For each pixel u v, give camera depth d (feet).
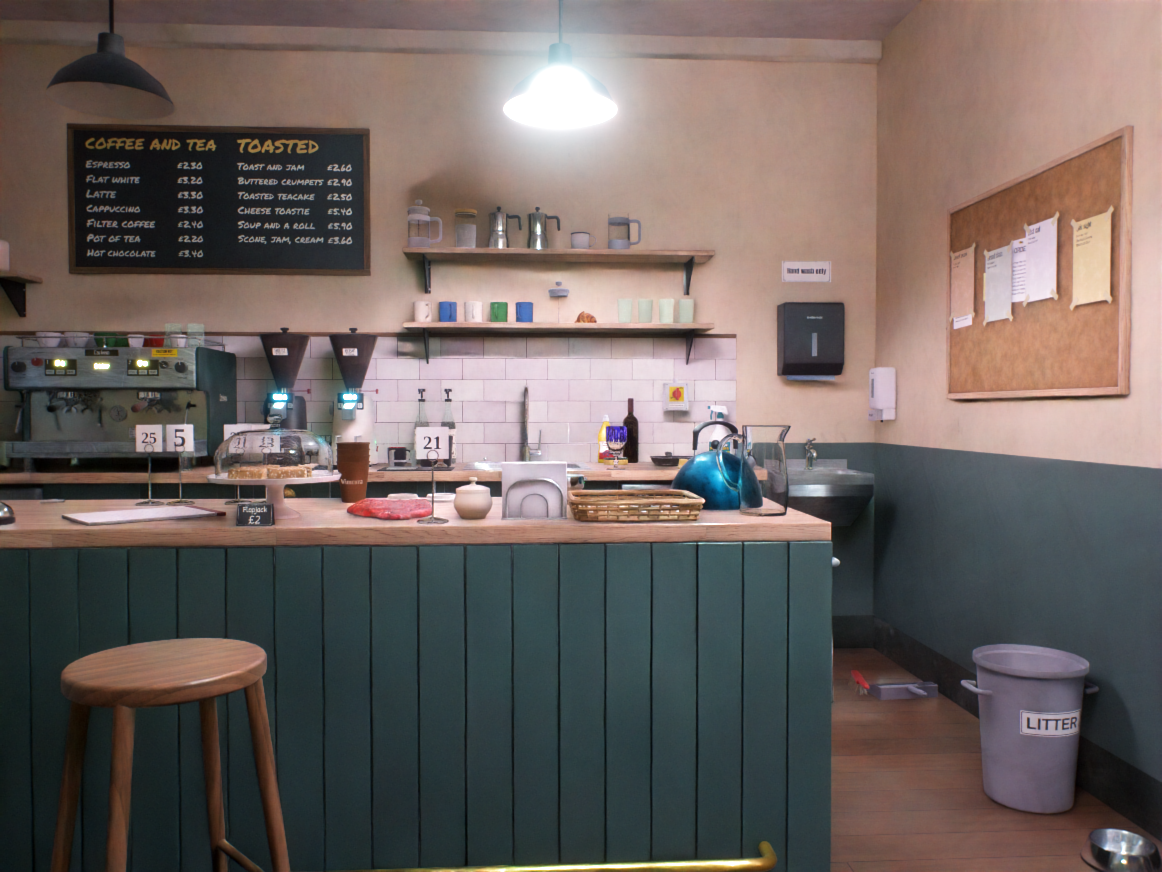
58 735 6.417
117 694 4.860
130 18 13.686
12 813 6.411
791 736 6.733
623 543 6.653
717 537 6.709
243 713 6.490
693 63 14.548
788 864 6.756
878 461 14.719
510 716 6.605
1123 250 8.622
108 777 6.445
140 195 14.049
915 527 13.349
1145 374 8.437
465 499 6.922
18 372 12.185
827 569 6.718
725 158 14.617
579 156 14.477
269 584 6.478
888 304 14.306
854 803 9.051
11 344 14.004
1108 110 8.957
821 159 14.710
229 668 5.216
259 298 14.235
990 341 11.113
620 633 6.638
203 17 13.653
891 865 7.819
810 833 6.760
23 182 13.980
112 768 4.832
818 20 13.776
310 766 6.528
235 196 14.135
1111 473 8.925
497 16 13.627
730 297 14.678
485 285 14.439
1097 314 9.055
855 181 14.753
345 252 14.256
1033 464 10.279
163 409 12.863
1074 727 8.781
